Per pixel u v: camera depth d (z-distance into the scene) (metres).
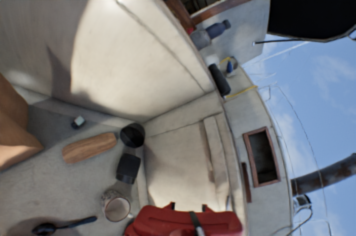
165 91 0.267
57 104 0.175
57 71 0.109
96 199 0.176
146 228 0.079
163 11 0.094
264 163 0.544
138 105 0.317
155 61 0.169
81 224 0.095
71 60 0.107
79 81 0.158
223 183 0.182
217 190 0.184
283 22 0.401
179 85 0.250
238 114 0.639
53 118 0.157
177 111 0.365
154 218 0.105
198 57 0.183
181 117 0.345
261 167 0.549
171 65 0.184
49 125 0.142
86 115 0.260
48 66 0.088
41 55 0.064
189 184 0.249
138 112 0.368
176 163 0.301
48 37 0.052
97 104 0.262
